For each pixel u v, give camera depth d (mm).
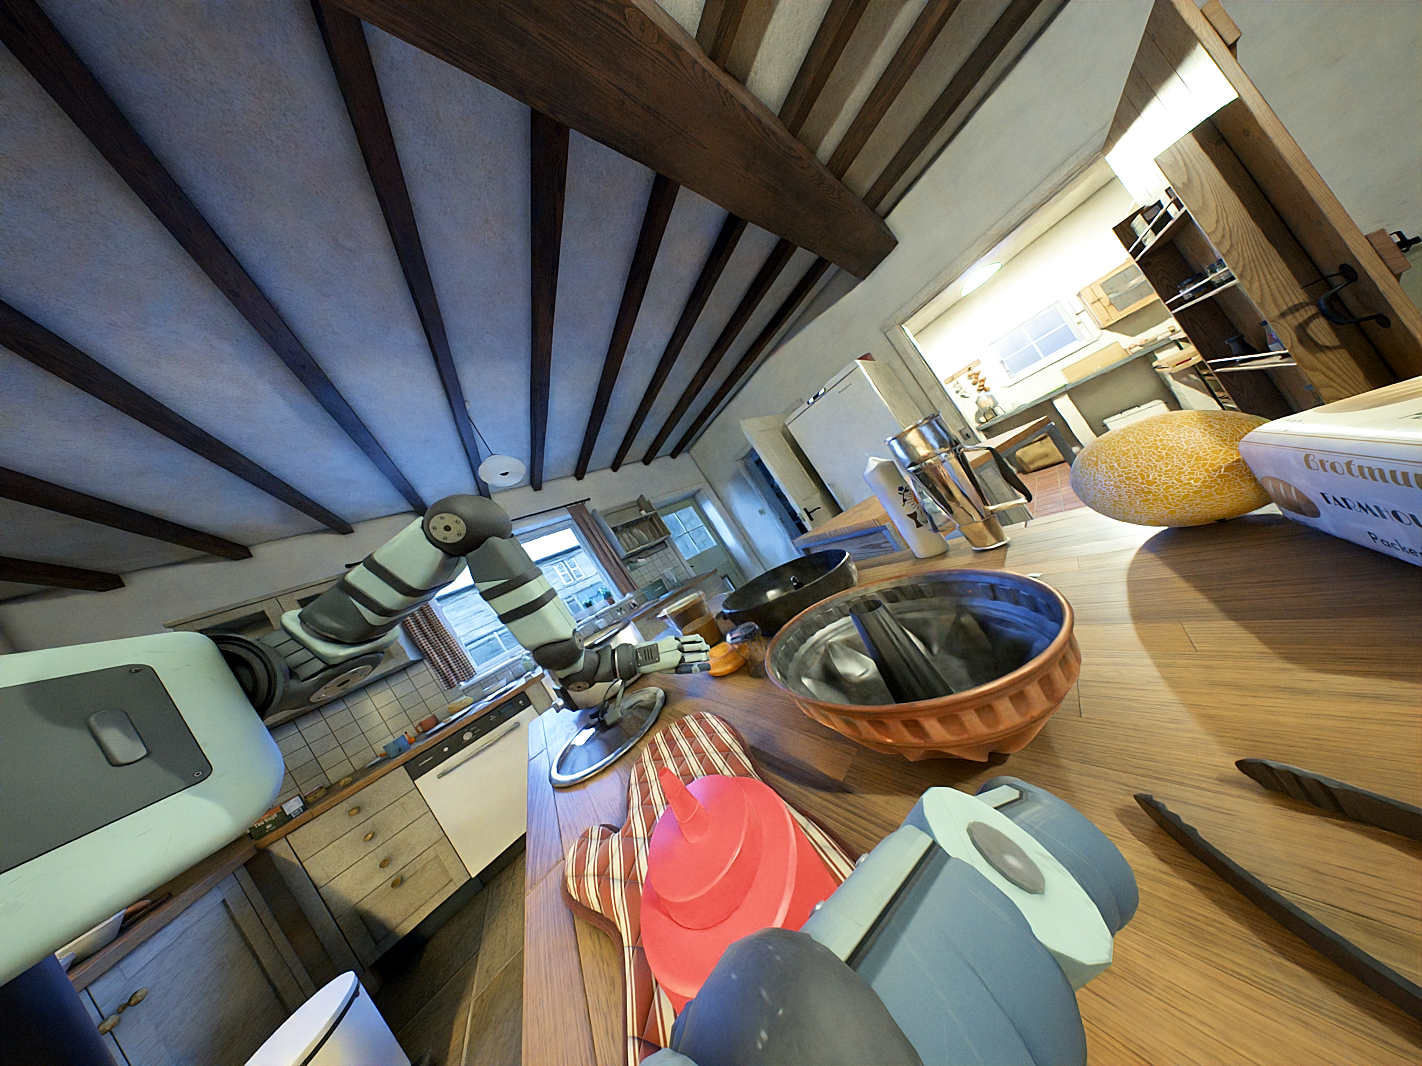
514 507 2673
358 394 1300
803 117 1082
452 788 1493
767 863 78
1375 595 183
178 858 205
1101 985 113
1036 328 3265
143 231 713
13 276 688
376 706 1846
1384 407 187
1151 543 319
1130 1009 106
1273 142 736
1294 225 803
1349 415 196
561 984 200
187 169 670
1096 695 207
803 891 73
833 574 529
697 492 4041
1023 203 1452
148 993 802
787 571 826
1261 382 1220
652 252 1276
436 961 1216
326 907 1214
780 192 1172
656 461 3711
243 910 1053
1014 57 1313
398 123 743
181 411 1062
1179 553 288
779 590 826
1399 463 155
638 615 2282
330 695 371
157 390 981
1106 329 2971
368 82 638
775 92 1034
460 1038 916
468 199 920
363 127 684
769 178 1104
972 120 1461
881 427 1791
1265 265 857
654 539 3284
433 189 868
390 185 777
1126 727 182
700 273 1564
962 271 1709
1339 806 120
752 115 914
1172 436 289
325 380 1121
